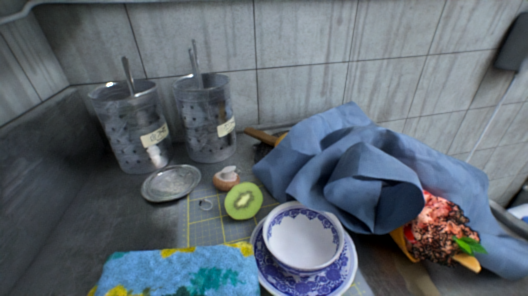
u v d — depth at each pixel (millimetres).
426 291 268
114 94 465
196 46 506
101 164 498
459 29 641
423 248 260
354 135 327
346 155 292
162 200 390
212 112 435
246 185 360
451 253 250
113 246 328
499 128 906
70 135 428
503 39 694
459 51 678
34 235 323
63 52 456
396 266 294
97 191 426
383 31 591
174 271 257
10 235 290
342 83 639
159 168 477
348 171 271
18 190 309
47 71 428
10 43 361
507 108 857
